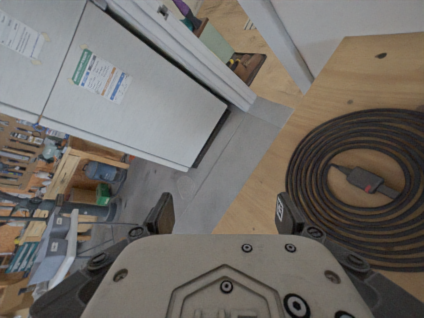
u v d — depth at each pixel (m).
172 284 0.069
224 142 1.783
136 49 1.210
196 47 1.215
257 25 0.379
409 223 0.190
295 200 0.275
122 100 1.305
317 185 0.260
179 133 1.654
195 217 1.750
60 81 1.100
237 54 2.056
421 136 0.204
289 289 0.067
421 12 0.221
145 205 2.481
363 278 0.096
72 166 2.849
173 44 1.140
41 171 3.161
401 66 0.238
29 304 1.824
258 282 0.070
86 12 1.029
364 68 0.266
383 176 0.217
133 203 2.752
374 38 0.270
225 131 1.820
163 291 0.067
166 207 0.141
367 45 0.273
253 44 1.926
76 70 1.111
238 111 1.778
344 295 0.067
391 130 0.225
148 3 0.994
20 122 2.742
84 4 1.014
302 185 0.276
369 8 0.244
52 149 2.755
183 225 1.833
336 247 0.109
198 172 1.917
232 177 1.585
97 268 0.099
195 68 1.276
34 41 0.988
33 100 1.083
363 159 0.234
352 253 0.103
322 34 0.324
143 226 0.120
